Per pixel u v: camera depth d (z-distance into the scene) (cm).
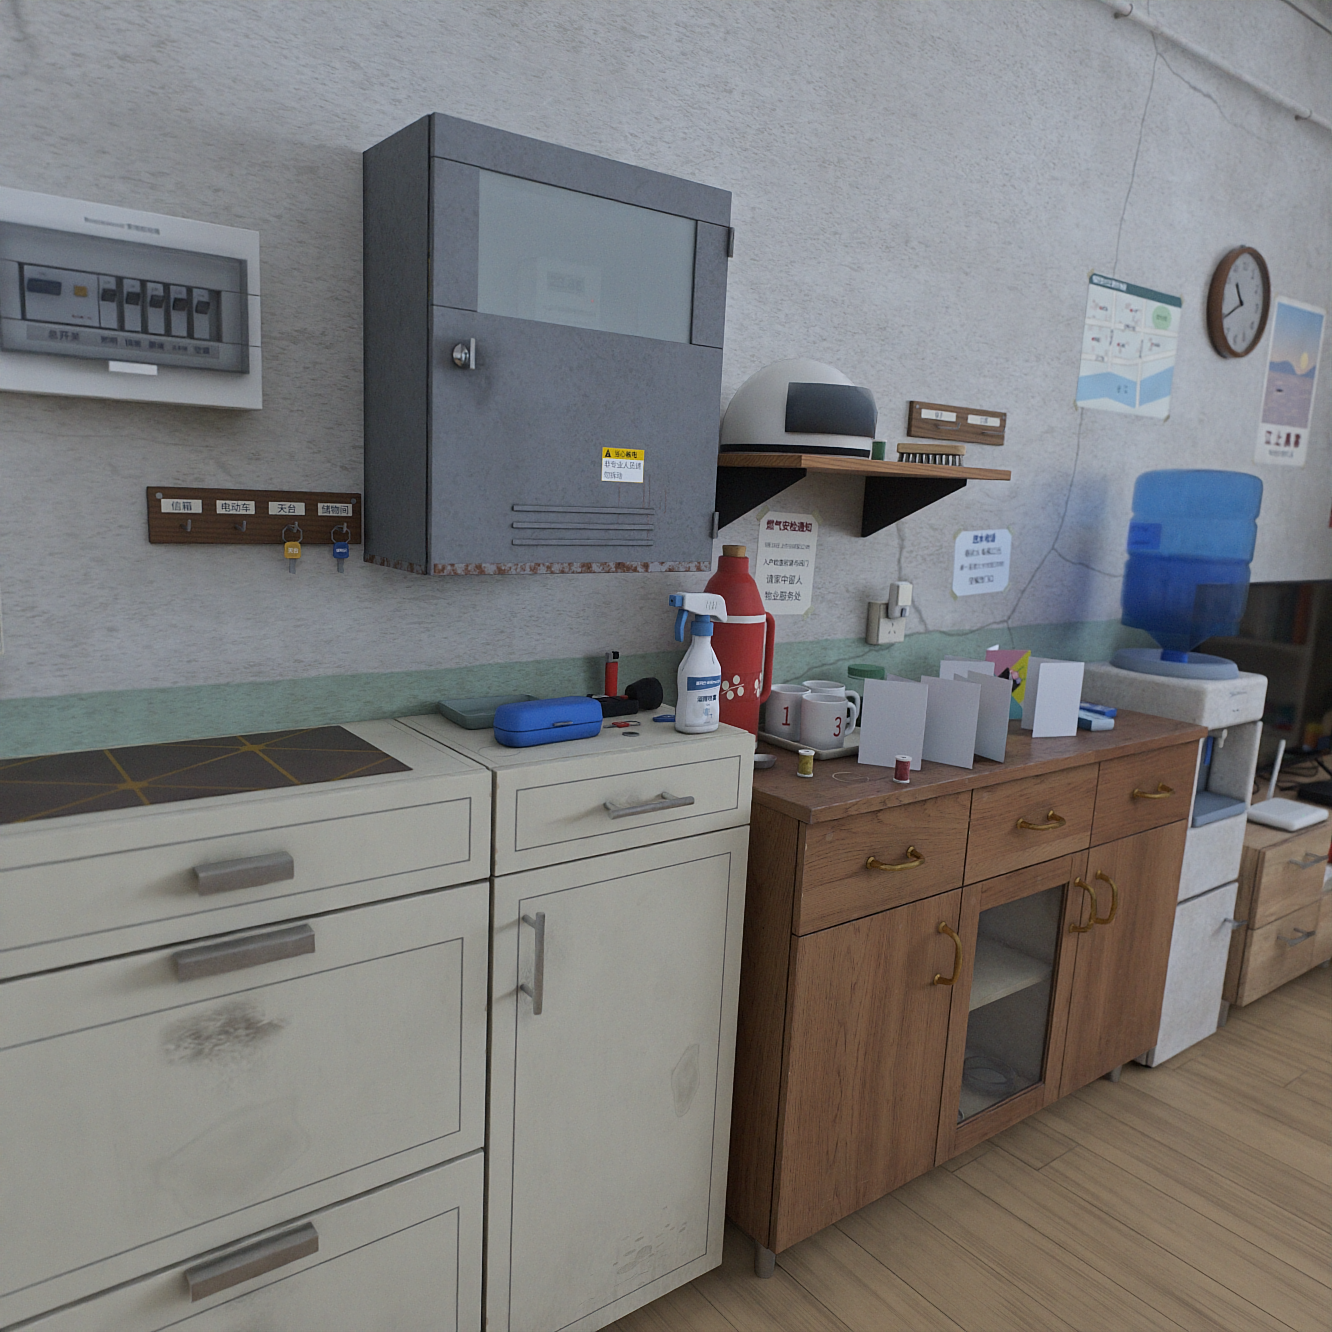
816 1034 163.6
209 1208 115.9
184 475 131.2
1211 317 269.6
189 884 108.7
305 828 115.2
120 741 131.9
